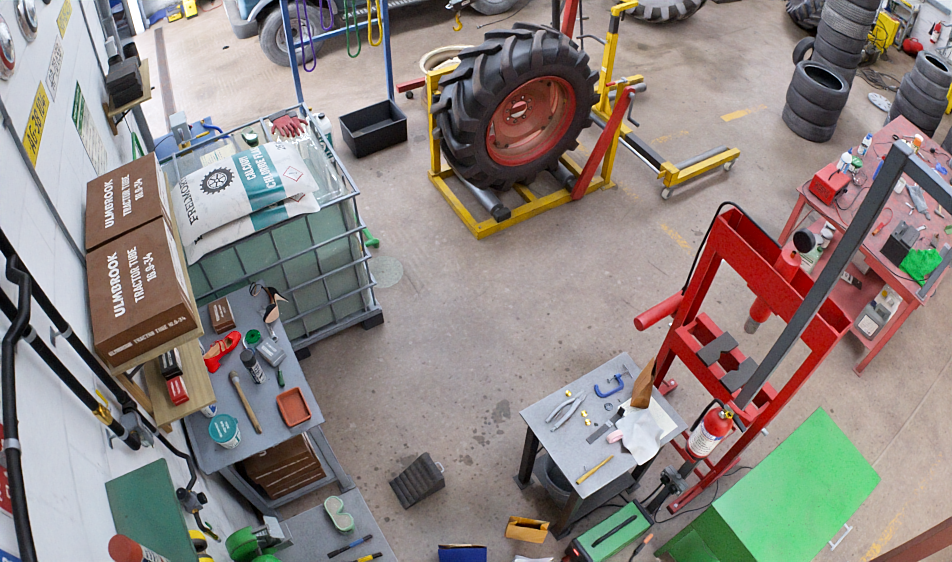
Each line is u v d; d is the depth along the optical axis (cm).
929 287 280.7
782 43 691.5
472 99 359.7
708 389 255.5
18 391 86.7
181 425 220.5
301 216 276.1
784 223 451.9
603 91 473.9
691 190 471.2
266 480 254.0
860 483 212.4
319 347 358.9
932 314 392.2
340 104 534.2
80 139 205.8
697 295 262.4
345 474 292.3
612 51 445.1
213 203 242.9
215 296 278.4
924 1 699.5
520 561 251.4
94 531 93.7
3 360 78.0
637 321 260.1
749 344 371.7
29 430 85.0
